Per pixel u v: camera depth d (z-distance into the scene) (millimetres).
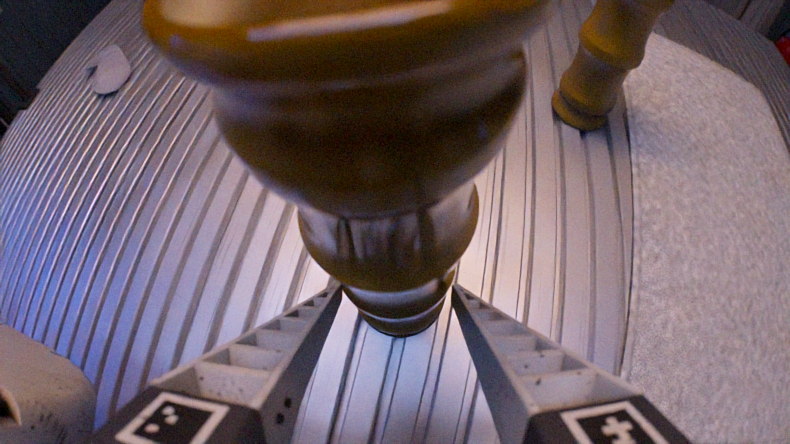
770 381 176
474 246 277
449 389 230
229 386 77
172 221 311
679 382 202
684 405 193
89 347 260
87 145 382
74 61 526
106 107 420
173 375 70
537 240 275
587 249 268
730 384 189
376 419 234
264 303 268
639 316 233
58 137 406
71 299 284
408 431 218
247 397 77
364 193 51
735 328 211
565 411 59
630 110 328
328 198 53
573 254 267
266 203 310
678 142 305
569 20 416
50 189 355
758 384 180
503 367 82
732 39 419
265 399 66
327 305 137
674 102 333
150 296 276
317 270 278
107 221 318
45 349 111
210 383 77
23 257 308
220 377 77
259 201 315
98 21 605
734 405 179
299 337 102
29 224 332
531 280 261
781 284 216
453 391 229
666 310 231
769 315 206
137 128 384
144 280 284
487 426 215
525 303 260
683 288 237
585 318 242
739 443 160
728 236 251
